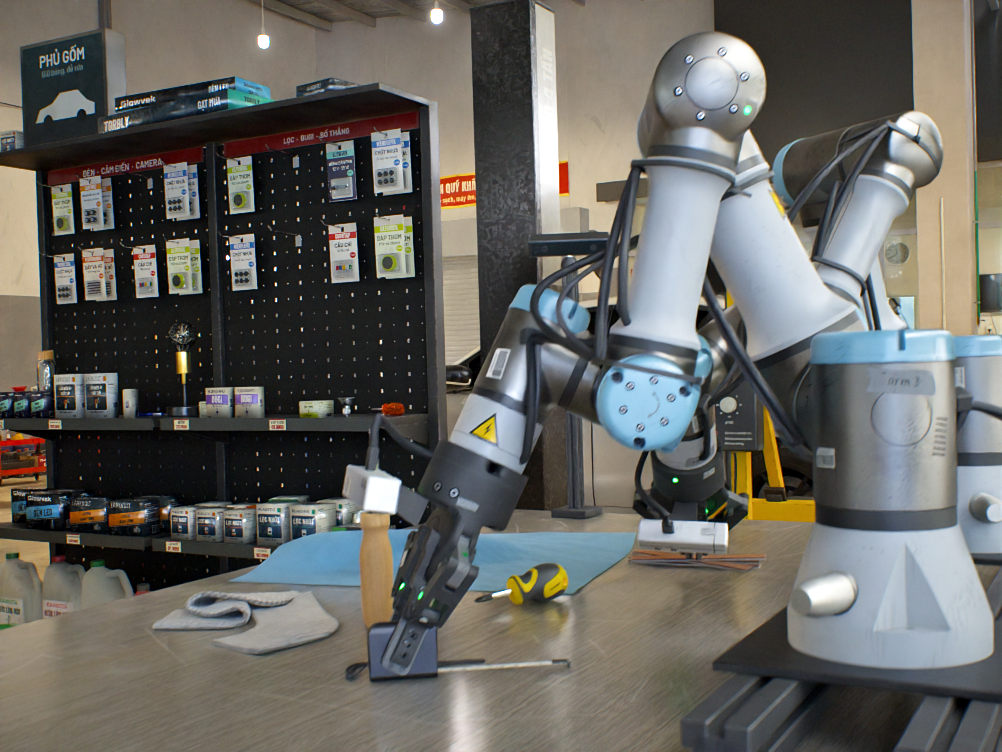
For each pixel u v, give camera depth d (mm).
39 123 3955
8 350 12762
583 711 764
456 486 835
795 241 841
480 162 5481
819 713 727
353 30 17271
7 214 12781
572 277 1718
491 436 844
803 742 690
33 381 13044
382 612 1016
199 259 3762
